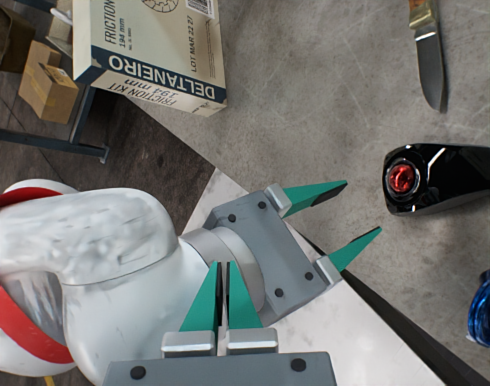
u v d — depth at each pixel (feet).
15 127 13.813
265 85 2.298
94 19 2.080
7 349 1.131
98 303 0.947
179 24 2.403
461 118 1.612
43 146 8.996
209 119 2.575
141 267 0.955
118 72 2.090
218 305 0.870
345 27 1.998
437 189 1.523
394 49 1.822
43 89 9.210
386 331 2.083
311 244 2.432
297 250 1.241
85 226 0.945
